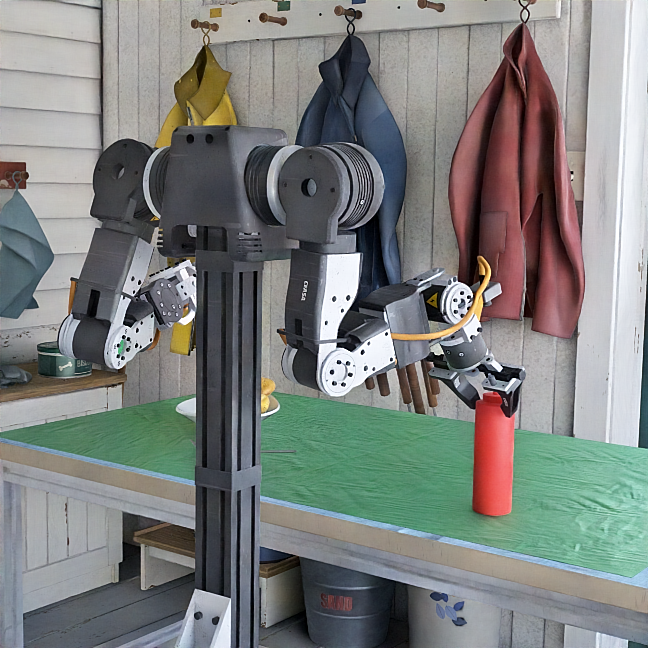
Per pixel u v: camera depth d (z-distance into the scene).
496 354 2.905
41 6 3.468
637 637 1.380
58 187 3.580
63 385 3.159
